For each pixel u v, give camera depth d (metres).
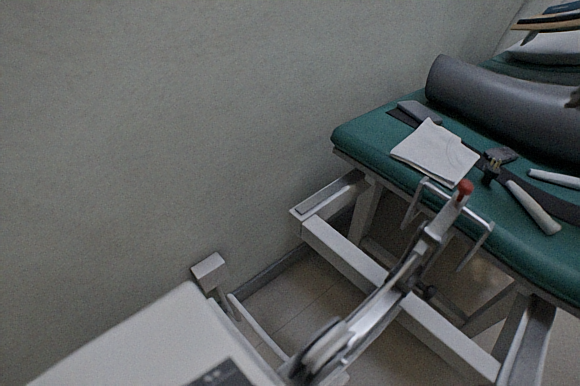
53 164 0.334
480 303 0.936
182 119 0.461
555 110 0.486
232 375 0.222
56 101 0.296
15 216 0.331
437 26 0.853
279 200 0.807
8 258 0.355
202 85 0.448
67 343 0.526
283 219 0.880
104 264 0.500
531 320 0.387
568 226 0.406
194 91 0.444
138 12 0.303
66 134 0.327
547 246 0.376
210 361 0.223
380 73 0.782
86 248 0.450
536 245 0.378
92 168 0.386
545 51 1.121
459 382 0.740
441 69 0.629
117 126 0.382
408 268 0.357
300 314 0.960
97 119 0.351
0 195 0.308
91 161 0.379
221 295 0.811
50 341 0.491
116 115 0.371
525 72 1.081
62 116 0.311
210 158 0.555
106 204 0.440
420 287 0.384
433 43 0.904
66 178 0.360
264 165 0.679
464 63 0.609
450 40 0.993
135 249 0.542
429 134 0.586
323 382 0.360
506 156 0.532
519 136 0.551
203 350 0.228
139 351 0.221
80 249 0.440
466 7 0.926
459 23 0.964
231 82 0.483
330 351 0.257
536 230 0.400
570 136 0.482
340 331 0.271
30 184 0.324
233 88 0.494
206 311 0.256
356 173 0.663
